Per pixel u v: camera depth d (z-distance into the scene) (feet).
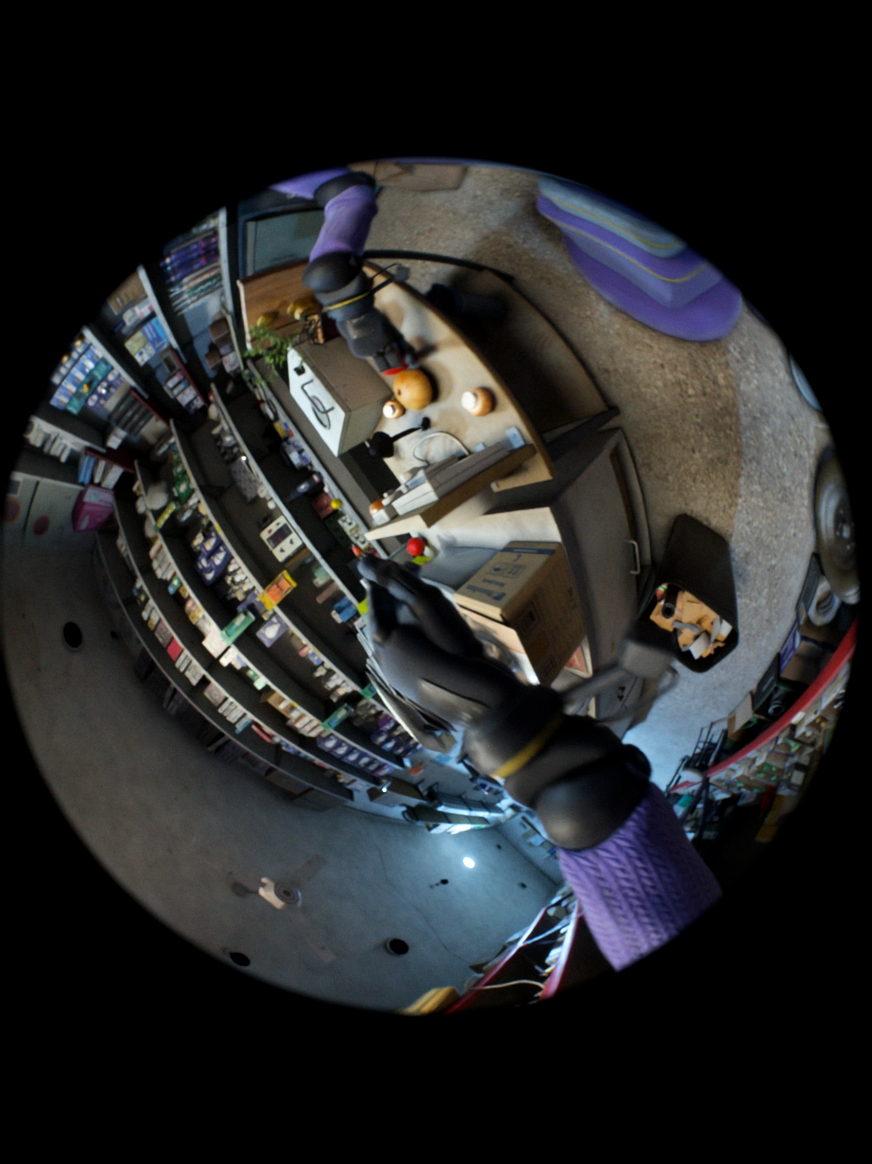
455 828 8.982
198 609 3.383
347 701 6.118
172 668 3.230
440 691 0.388
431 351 0.830
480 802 11.186
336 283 0.226
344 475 4.413
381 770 5.887
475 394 0.856
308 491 4.520
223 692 3.705
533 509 1.098
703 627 1.061
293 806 4.936
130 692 1.874
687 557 1.291
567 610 1.198
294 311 0.574
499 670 0.378
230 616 4.508
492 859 8.117
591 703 1.859
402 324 0.725
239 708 3.928
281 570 5.173
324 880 2.138
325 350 1.006
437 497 0.798
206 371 1.983
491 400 0.853
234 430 3.031
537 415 2.165
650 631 0.210
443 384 1.001
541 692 0.348
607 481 1.346
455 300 0.840
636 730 5.120
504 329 1.372
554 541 1.125
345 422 1.367
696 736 2.180
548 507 1.007
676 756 3.093
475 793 10.508
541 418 2.158
